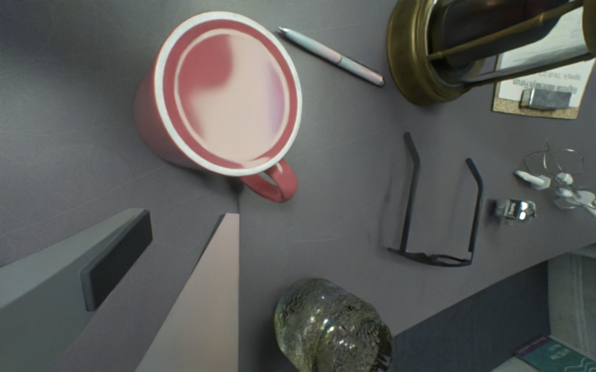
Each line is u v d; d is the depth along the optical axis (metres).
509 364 2.475
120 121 0.224
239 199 0.275
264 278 0.297
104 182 0.223
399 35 0.331
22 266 0.068
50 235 0.212
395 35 0.336
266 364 0.309
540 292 2.691
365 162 0.348
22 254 0.207
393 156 0.370
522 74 0.319
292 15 0.283
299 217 0.311
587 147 0.616
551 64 0.304
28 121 0.201
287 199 0.212
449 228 0.443
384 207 0.372
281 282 0.308
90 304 0.076
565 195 0.556
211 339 0.051
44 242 0.211
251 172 0.173
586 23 0.237
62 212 0.213
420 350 1.963
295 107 0.184
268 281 0.300
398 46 0.334
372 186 0.358
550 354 2.541
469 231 0.469
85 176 0.217
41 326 0.065
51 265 0.068
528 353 2.520
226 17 0.158
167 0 0.232
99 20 0.213
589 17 0.235
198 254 0.262
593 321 2.626
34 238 0.208
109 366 0.238
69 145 0.211
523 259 0.560
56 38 0.204
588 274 2.570
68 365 0.226
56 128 0.207
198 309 0.057
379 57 0.342
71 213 0.215
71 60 0.208
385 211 0.373
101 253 0.079
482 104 0.450
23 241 0.206
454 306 2.107
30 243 0.208
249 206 0.281
